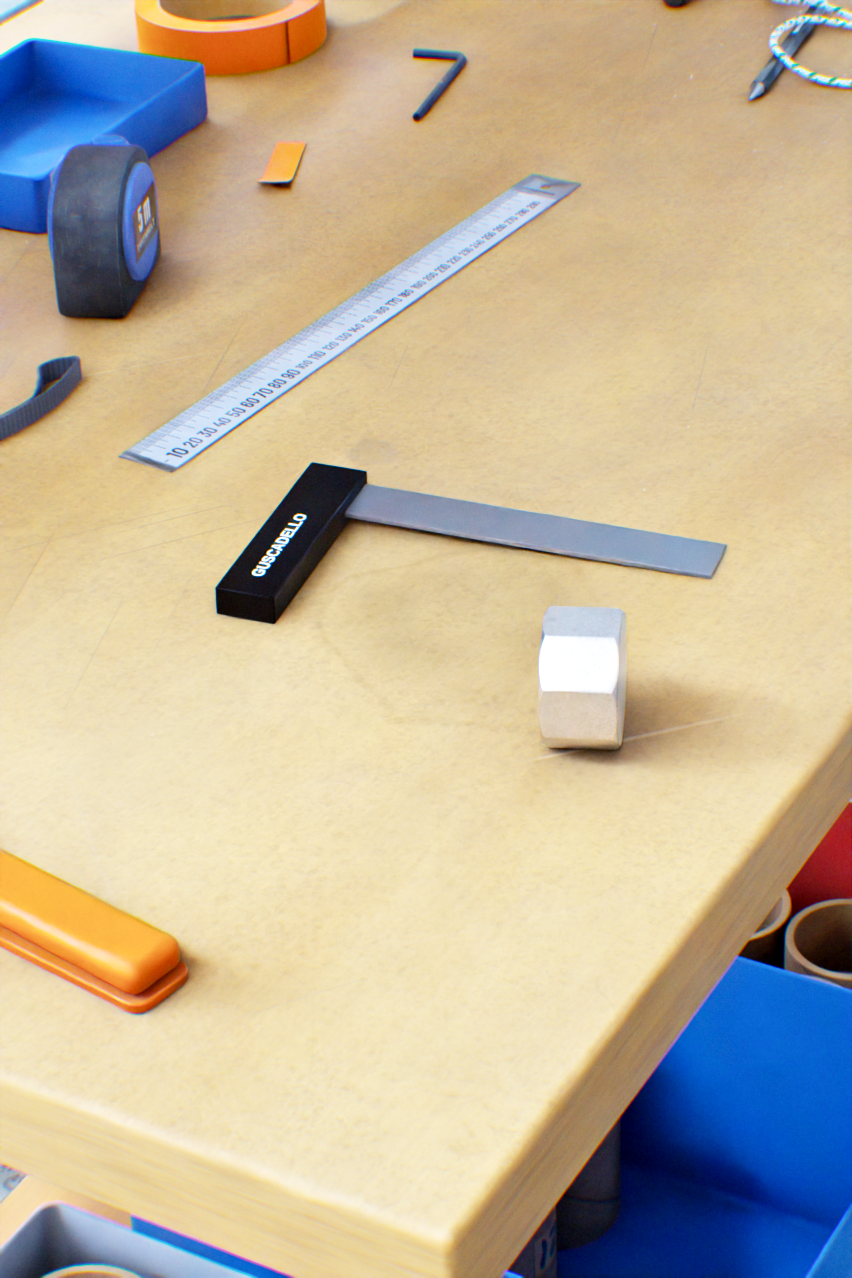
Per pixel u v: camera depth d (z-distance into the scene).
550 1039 0.880
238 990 0.906
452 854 0.961
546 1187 0.862
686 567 1.104
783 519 1.136
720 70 1.535
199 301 1.325
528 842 0.965
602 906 0.934
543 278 1.329
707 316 1.289
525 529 1.129
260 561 1.102
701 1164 1.848
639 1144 1.868
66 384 1.247
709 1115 1.823
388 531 1.142
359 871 0.956
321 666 1.061
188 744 1.023
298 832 0.975
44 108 1.524
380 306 1.309
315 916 0.936
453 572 1.113
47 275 1.356
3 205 1.393
